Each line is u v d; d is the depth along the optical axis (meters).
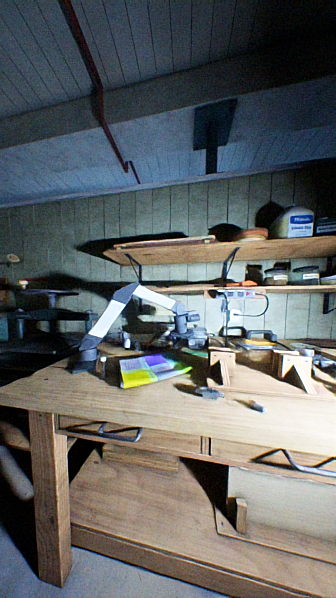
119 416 0.279
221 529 0.415
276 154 1.267
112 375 0.411
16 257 1.116
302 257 0.814
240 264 0.892
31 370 0.574
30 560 0.449
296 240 0.602
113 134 0.953
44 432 0.376
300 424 0.245
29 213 1.123
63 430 0.368
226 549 0.386
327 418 0.259
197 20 0.670
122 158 1.110
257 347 0.646
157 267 0.981
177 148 1.037
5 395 0.325
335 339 0.834
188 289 0.691
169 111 0.839
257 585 0.346
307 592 0.329
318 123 0.891
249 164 1.358
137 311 1.026
